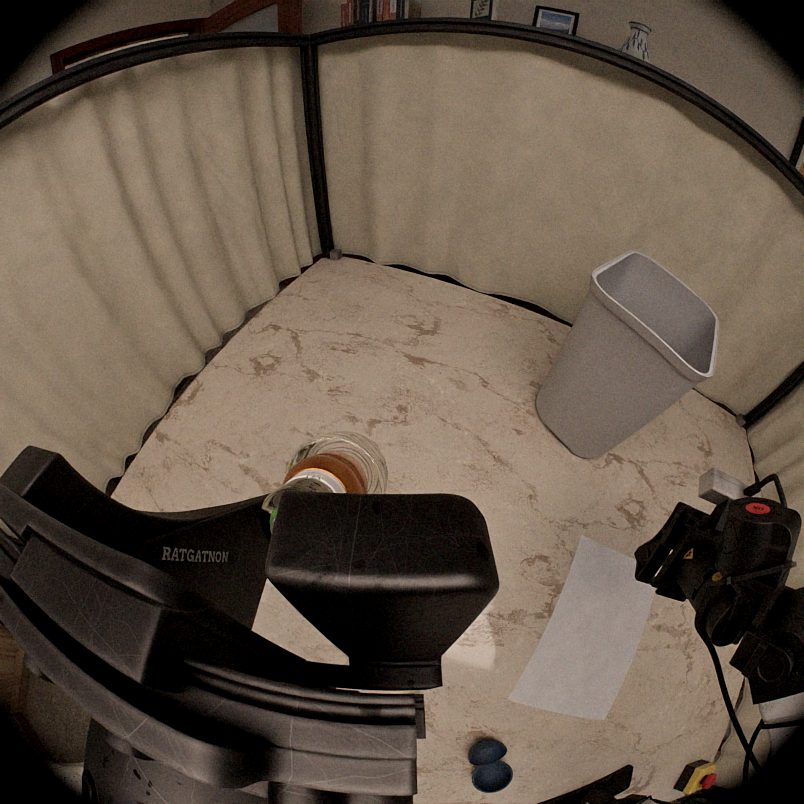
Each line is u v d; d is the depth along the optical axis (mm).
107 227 261
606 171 390
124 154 217
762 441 451
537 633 328
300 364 598
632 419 344
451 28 240
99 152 169
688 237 378
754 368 443
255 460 476
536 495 457
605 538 407
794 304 255
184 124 273
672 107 200
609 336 315
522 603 358
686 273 437
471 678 294
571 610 344
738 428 536
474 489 464
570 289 644
